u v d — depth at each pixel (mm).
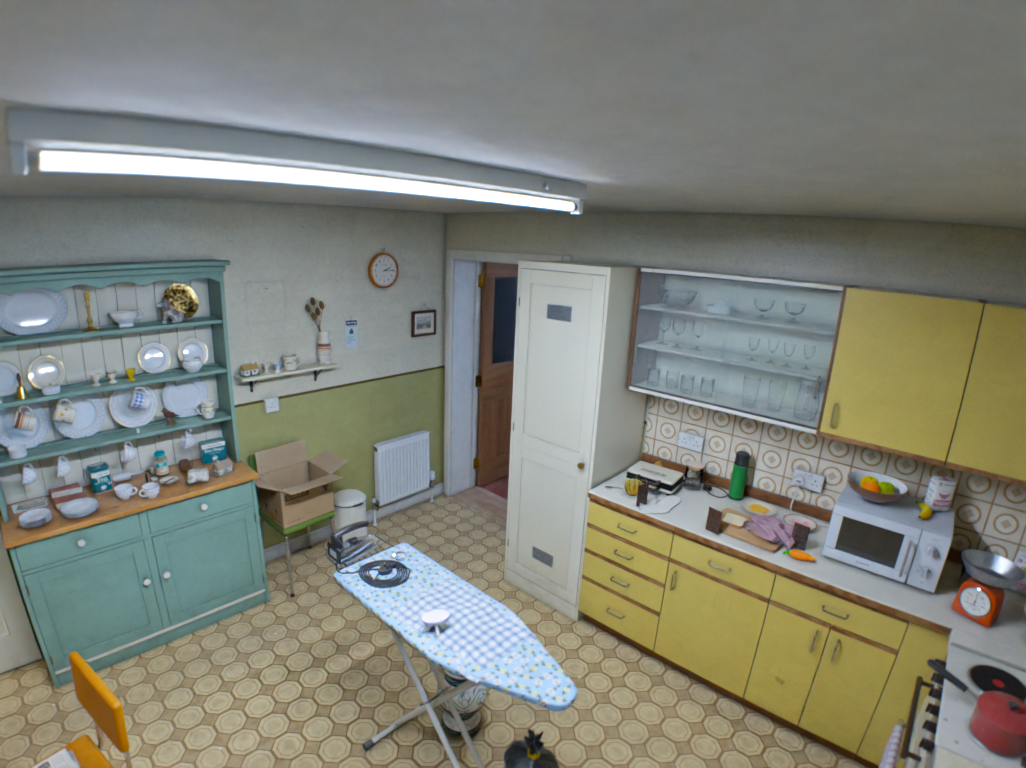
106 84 630
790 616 2228
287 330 3367
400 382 4141
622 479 3020
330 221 3425
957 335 1861
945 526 1986
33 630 2527
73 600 2321
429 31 498
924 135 737
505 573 3506
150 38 485
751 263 2654
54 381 2398
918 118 654
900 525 2020
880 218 2214
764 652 2333
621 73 605
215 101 755
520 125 921
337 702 2463
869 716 2036
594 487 2931
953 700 1443
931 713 1476
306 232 3319
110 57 529
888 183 1236
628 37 493
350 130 995
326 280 3497
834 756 2192
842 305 2146
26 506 2350
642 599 2760
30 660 2407
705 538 2434
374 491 4169
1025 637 1683
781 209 2237
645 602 2750
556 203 1723
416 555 2242
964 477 2144
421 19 468
